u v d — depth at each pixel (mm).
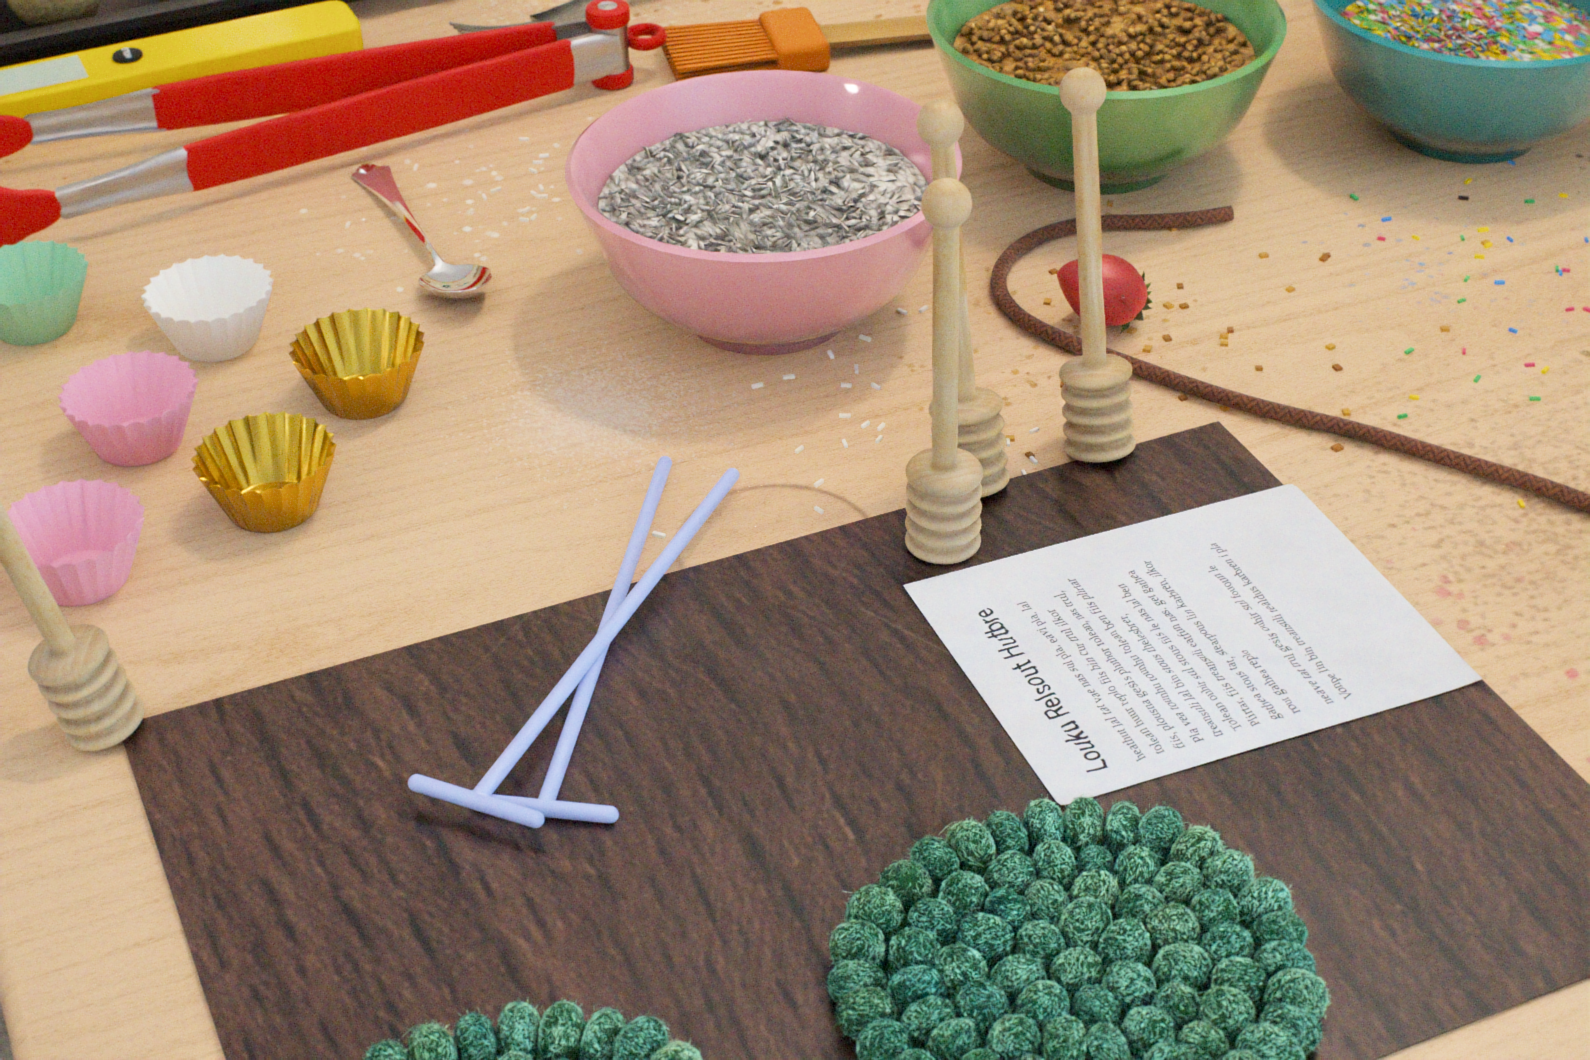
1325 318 749
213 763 595
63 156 849
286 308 765
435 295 761
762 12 904
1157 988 525
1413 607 632
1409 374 724
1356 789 580
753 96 773
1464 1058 515
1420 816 572
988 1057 503
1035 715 602
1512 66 769
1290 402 713
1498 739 593
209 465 675
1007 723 600
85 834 577
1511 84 775
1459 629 629
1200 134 779
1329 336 741
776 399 719
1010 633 628
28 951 547
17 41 878
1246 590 640
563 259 786
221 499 662
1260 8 812
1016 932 538
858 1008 515
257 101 851
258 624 640
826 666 620
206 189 828
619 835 572
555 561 659
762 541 664
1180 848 552
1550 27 829
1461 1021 521
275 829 576
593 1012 528
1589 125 847
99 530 664
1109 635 626
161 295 747
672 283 698
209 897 558
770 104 774
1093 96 642
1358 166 826
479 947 544
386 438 707
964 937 532
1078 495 676
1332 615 631
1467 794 578
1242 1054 501
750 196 735
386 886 560
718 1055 518
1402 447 688
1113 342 741
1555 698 606
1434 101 789
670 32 897
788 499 679
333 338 727
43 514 658
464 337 750
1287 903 539
